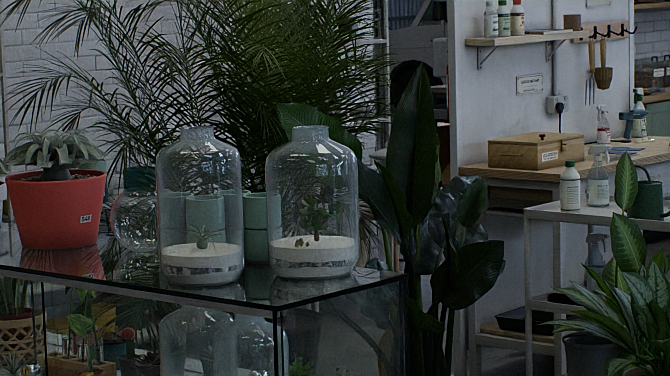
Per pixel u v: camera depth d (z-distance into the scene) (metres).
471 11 7.090
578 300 5.248
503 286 7.394
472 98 7.135
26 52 7.426
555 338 6.893
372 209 5.107
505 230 7.377
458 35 7.028
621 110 8.015
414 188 5.343
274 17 6.096
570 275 7.783
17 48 7.388
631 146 7.636
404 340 3.272
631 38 8.032
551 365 7.429
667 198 10.452
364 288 3.166
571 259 7.781
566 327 5.128
